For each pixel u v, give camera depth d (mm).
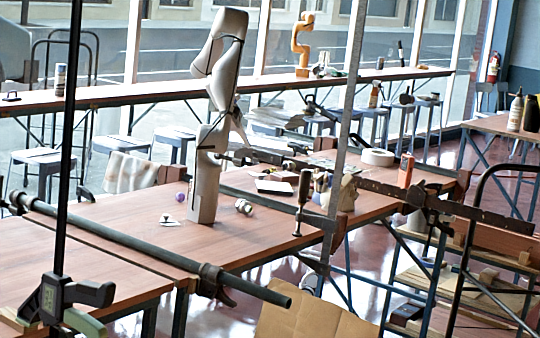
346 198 2946
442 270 4318
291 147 4318
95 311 1982
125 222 2669
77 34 1588
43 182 4645
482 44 11367
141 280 2188
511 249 3753
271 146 4854
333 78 7257
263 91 6523
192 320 4515
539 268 3666
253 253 2470
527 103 5296
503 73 11301
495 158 9866
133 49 5772
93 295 1642
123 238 2434
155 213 2793
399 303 4973
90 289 1646
